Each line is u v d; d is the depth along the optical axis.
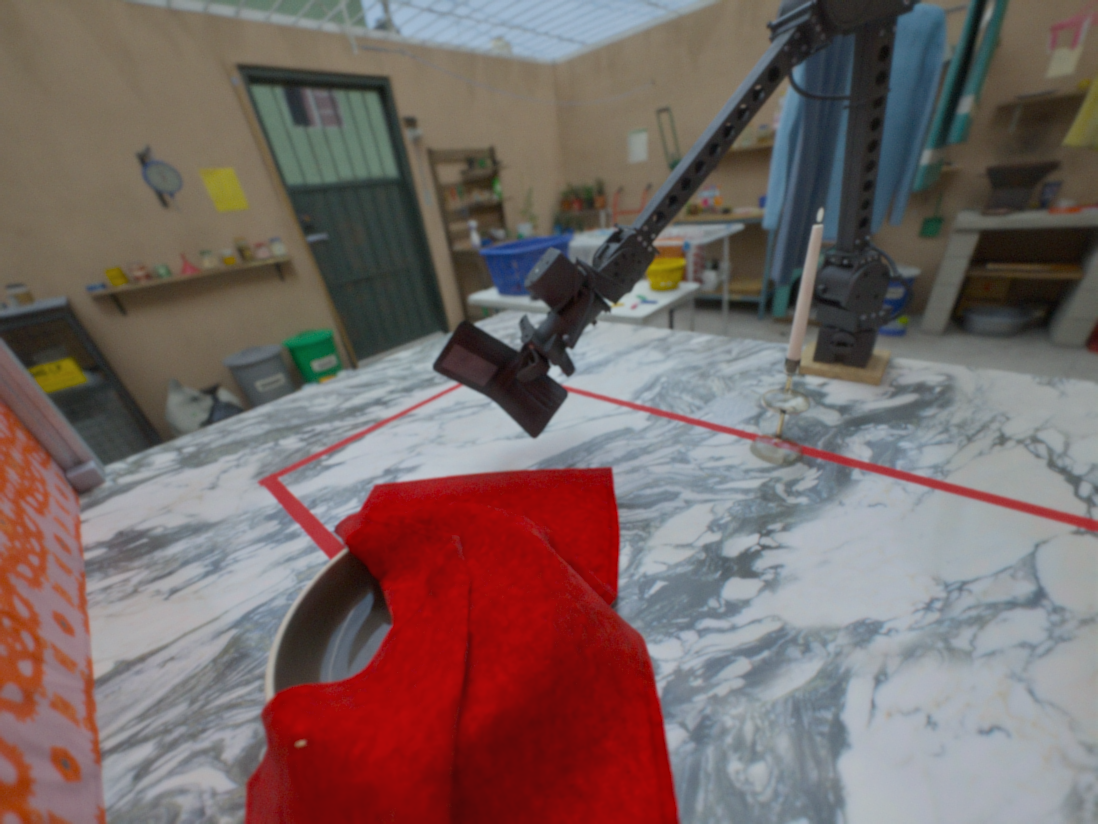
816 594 0.388
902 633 0.348
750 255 3.846
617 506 0.524
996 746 0.278
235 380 2.941
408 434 0.755
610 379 0.859
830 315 0.742
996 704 0.298
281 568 0.499
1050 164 2.274
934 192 2.888
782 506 0.491
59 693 0.339
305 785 0.253
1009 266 2.501
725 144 0.545
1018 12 2.362
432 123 3.522
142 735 0.349
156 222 2.453
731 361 0.867
